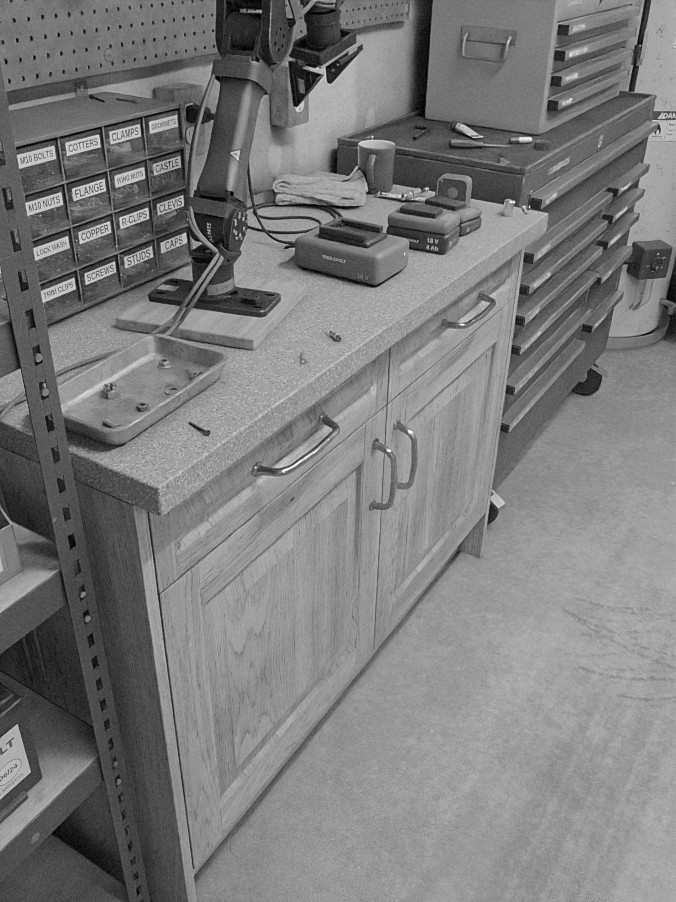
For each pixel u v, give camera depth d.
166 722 1.132
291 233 1.594
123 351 1.105
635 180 2.475
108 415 1.016
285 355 1.168
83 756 1.123
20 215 0.762
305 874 1.491
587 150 2.092
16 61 1.213
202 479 0.964
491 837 1.557
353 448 1.373
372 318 1.277
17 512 1.083
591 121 2.220
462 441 1.828
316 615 1.447
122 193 1.294
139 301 1.272
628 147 2.299
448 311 1.556
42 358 0.833
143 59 1.412
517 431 2.304
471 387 1.775
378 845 1.539
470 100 2.112
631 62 2.718
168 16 1.430
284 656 1.387
